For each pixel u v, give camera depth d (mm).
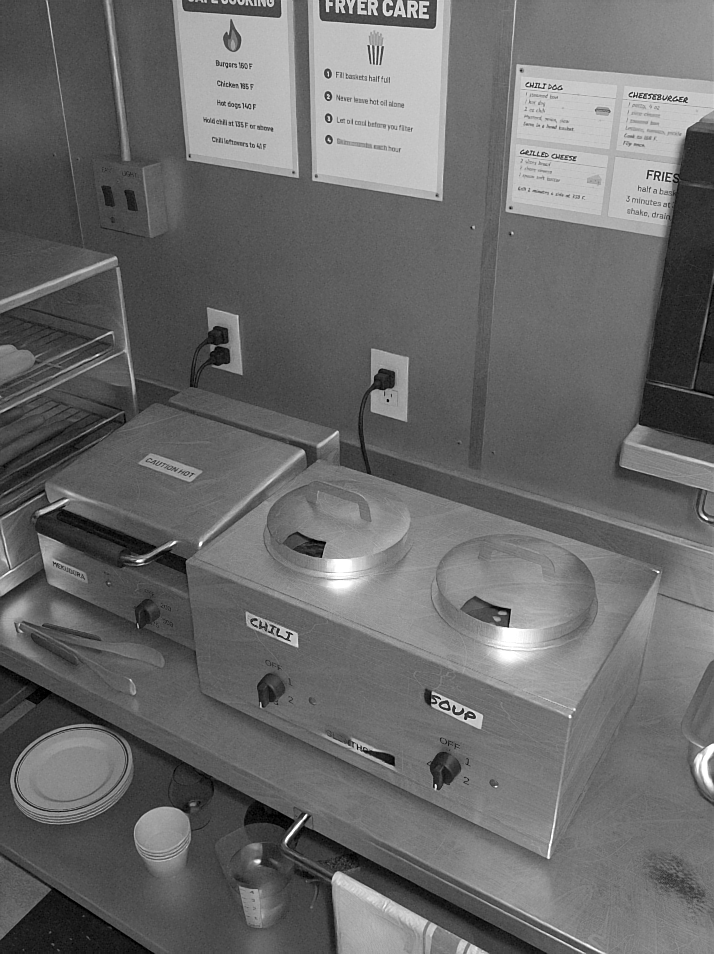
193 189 1642
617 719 1185
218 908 1681
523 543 1150
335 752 1185
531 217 1342
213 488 1374
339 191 1489
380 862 1122
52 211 1850
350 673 1104
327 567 1147
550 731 977
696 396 893
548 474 1513
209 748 1221
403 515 1209
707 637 1396
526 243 1363
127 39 1577
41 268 1425
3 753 1983
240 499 1350
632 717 1263
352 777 1180
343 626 1075
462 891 1064
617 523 1467
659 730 1243
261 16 1424
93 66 1640
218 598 1175
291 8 1394
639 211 1256
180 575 1342
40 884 2090
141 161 1654
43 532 1321
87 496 1379
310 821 1159
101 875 1738
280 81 1456
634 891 1045
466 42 1283
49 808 1811
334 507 1209
